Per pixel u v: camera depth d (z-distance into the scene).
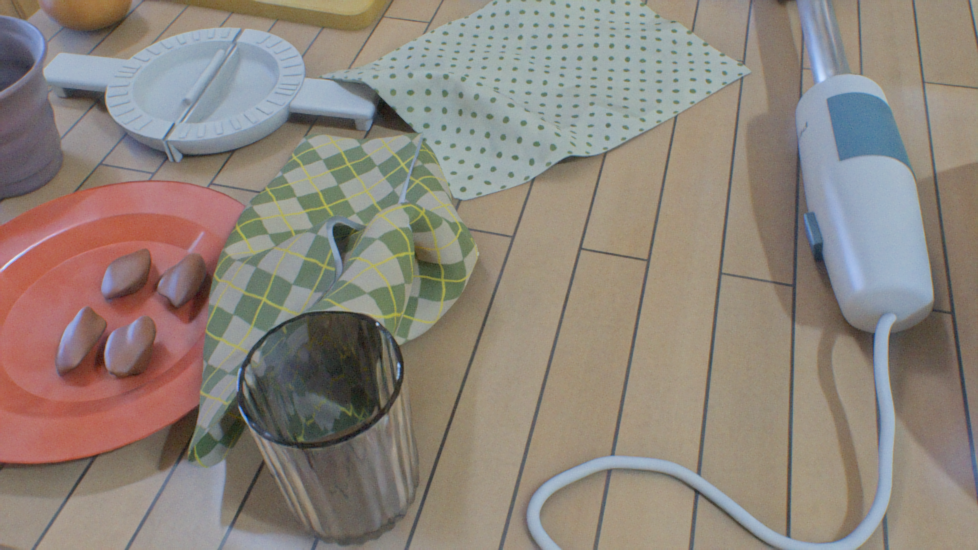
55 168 0.548
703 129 0.567
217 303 0.423
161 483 0.399
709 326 0.453
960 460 0.396
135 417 0.406
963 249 0.486
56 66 0.602
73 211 0.506
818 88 0.515
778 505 0.383
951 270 0.475
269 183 0.515
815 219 0.469
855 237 0.433
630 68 0.615
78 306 0.469
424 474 0.398
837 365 0.434
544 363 0.440
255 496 0.393
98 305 0.469
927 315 0.423
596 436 0.409
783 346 0.443
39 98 0.509
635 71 0.612
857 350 0.440
